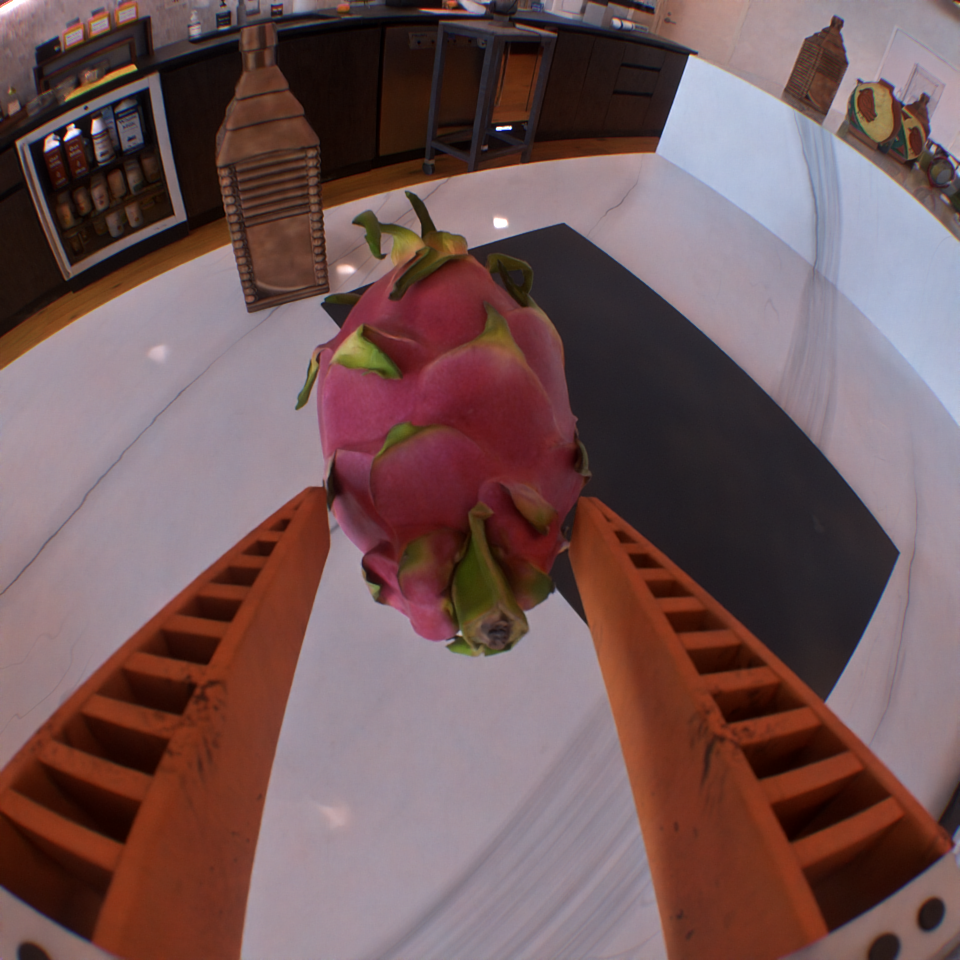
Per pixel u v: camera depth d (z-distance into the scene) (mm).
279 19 1449
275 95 257
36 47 777
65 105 890
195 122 1360
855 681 293
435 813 233
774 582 327
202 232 1805
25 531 270
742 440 392
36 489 288
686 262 531
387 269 446
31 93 967
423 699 266
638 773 65
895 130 483
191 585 69
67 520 282
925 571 355
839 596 327
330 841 216
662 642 65
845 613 320
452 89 1930
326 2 1586
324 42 1383
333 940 183
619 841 232
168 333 379
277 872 201
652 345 435
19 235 1141
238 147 268
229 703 52
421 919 198
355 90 1673
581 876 219
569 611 303
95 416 327
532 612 300
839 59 487
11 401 322
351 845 217
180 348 371
